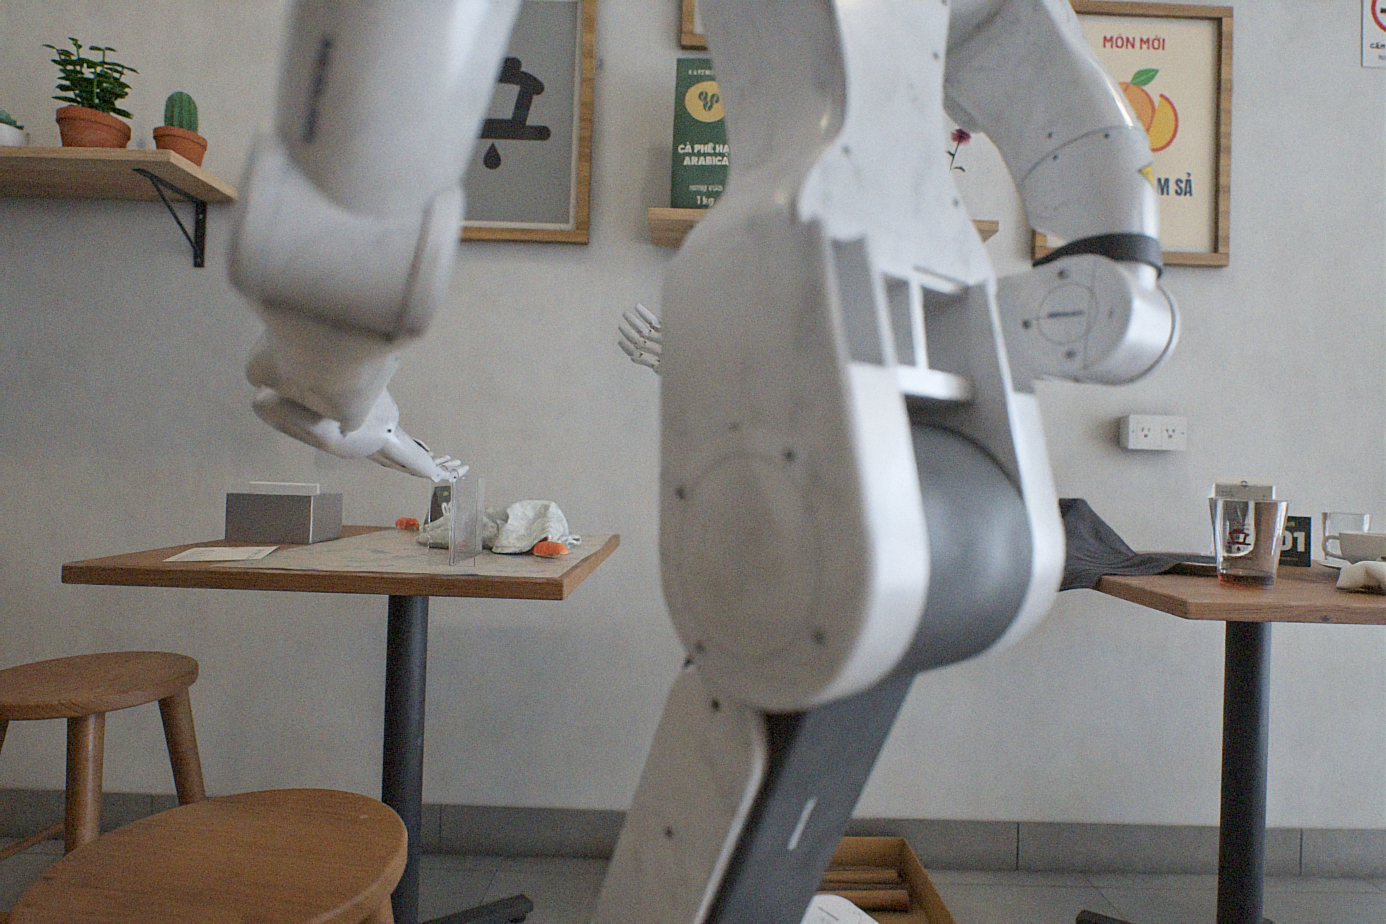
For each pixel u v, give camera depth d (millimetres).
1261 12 1568
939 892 1447
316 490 1184
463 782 1536
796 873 488
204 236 1544
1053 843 1537
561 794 1537
